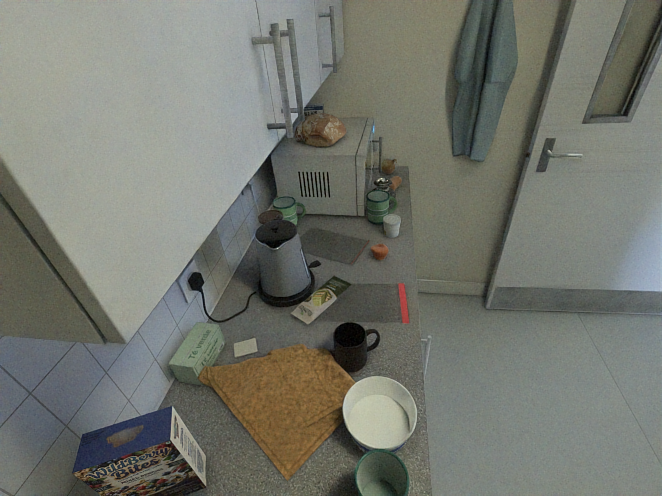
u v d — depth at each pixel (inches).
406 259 46.08
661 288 75.08
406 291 41.28
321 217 56.03
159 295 12.81
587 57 51.12
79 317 10.62
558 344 75.40
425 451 27.04
